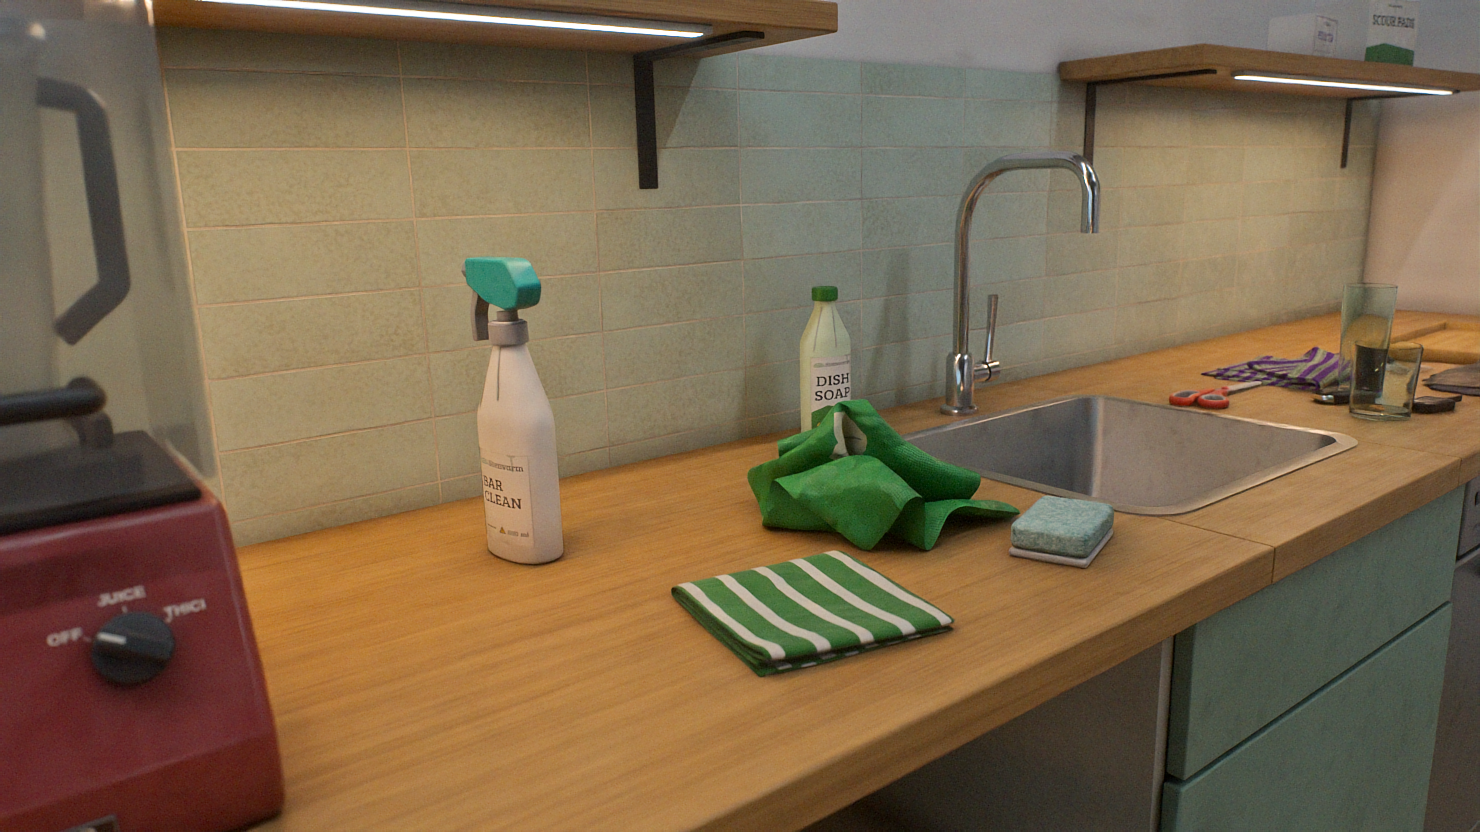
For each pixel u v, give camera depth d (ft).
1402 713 3.915
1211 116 6.021
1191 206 6.043
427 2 2.504
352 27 2.878
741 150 3.996
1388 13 5.983
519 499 2.831
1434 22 7.044
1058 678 2.289
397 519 3.315
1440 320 6.897
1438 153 7.145
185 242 2.879
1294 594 3.158
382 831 1.696
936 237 4.750
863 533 2.874
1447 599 4.045
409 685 2.196
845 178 4.349
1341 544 3.137
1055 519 2.836
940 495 3.114
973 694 2.105
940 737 2.058
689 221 3.901
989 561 2.810
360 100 3.105
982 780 3.444
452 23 2.858
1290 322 6.996
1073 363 5.568
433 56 3.217
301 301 3.092
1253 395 4.775
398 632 2.462
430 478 3.431
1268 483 3.435
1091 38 5.260
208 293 2.935
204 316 2.938
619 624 2.472
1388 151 7.386
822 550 2.929
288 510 3.166
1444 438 3.935
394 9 2.464
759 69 3.988
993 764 3.393
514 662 2.289
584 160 3.592
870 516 2.857
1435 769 4.412
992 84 4.818
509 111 3.397
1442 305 7.268
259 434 3.079
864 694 2.103
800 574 2.669
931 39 4.566
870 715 2.020
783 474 3.186
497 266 2.748
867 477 2.868
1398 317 7.086
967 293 4.460
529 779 1.834
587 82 3.552
